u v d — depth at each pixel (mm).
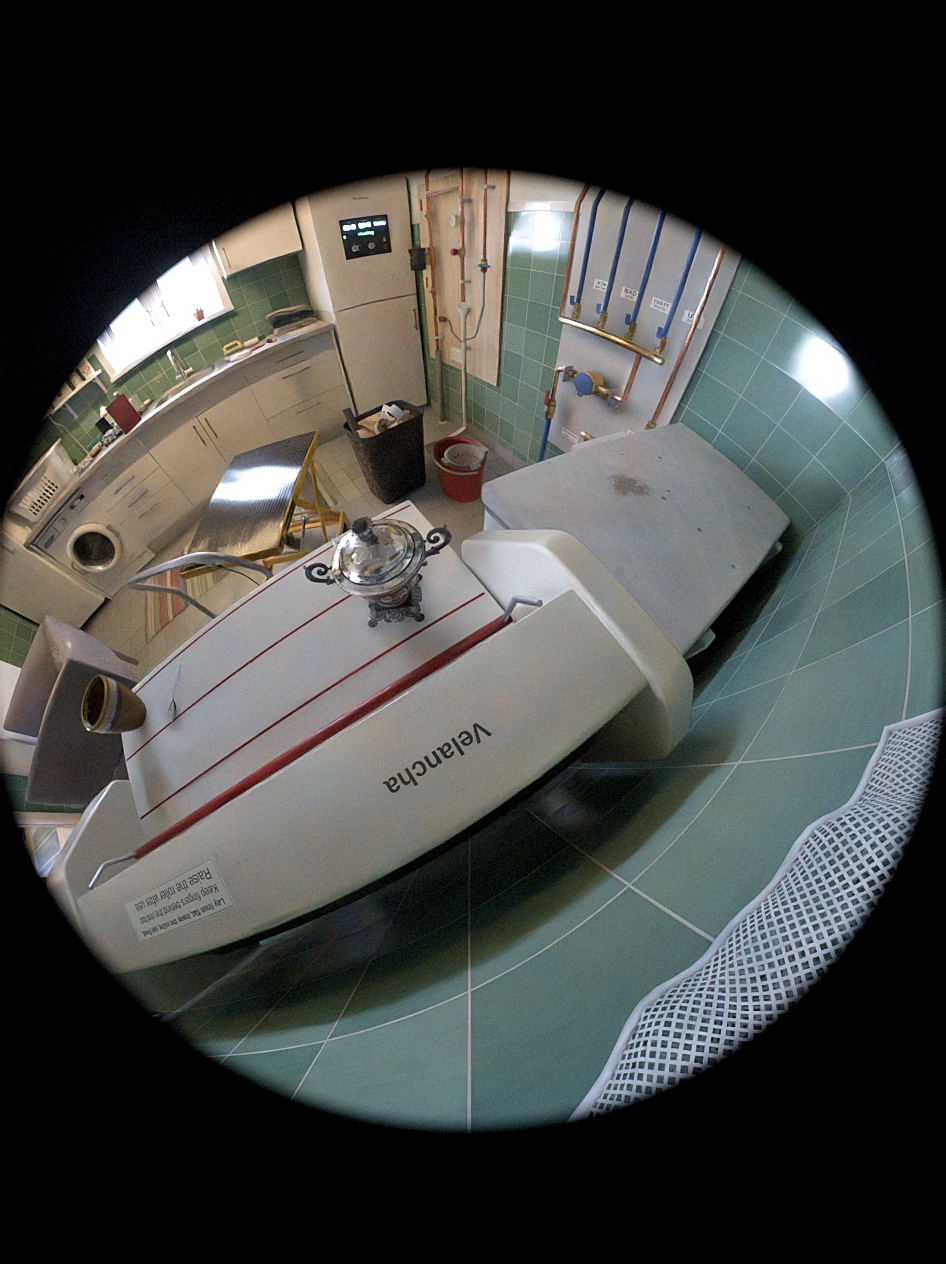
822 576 320
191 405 1096
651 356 642
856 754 92
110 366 693
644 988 84
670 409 776
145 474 1188
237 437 1479
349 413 1227
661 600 492
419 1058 91
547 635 262
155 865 176
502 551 360
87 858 187
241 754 377
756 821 133
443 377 1742
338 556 348
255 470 980
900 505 159
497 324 1065
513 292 864
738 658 425
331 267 853
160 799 340
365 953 285
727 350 473
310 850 199
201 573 831
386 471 1464
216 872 183
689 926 104
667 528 557
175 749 373
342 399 1727
